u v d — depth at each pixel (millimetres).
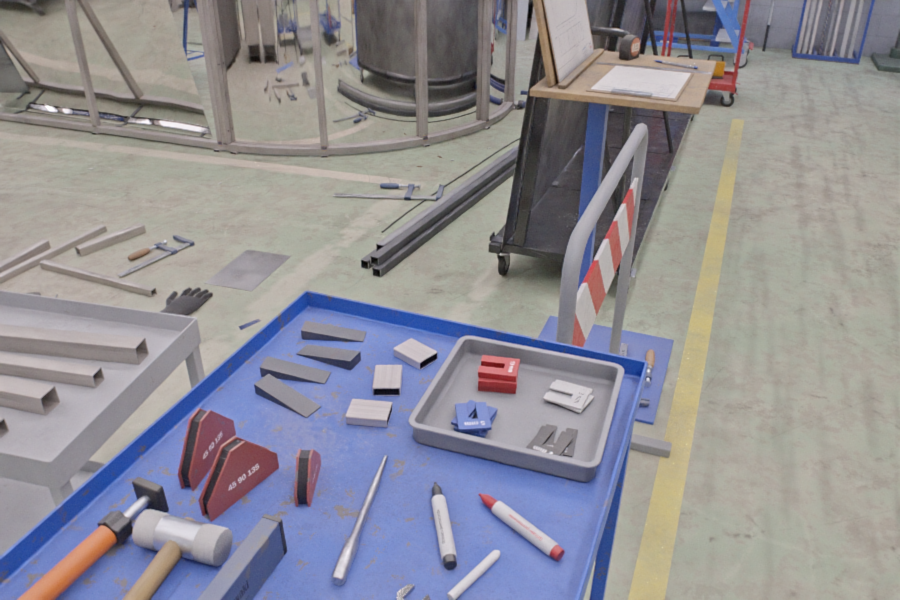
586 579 765
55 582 736
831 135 4851
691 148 4566
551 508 874
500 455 930
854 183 4076
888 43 7023
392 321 1226
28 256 3176
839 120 5166
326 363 1129
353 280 3043
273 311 2823
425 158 4355
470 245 3337
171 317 1525
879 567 1779
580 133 3892
